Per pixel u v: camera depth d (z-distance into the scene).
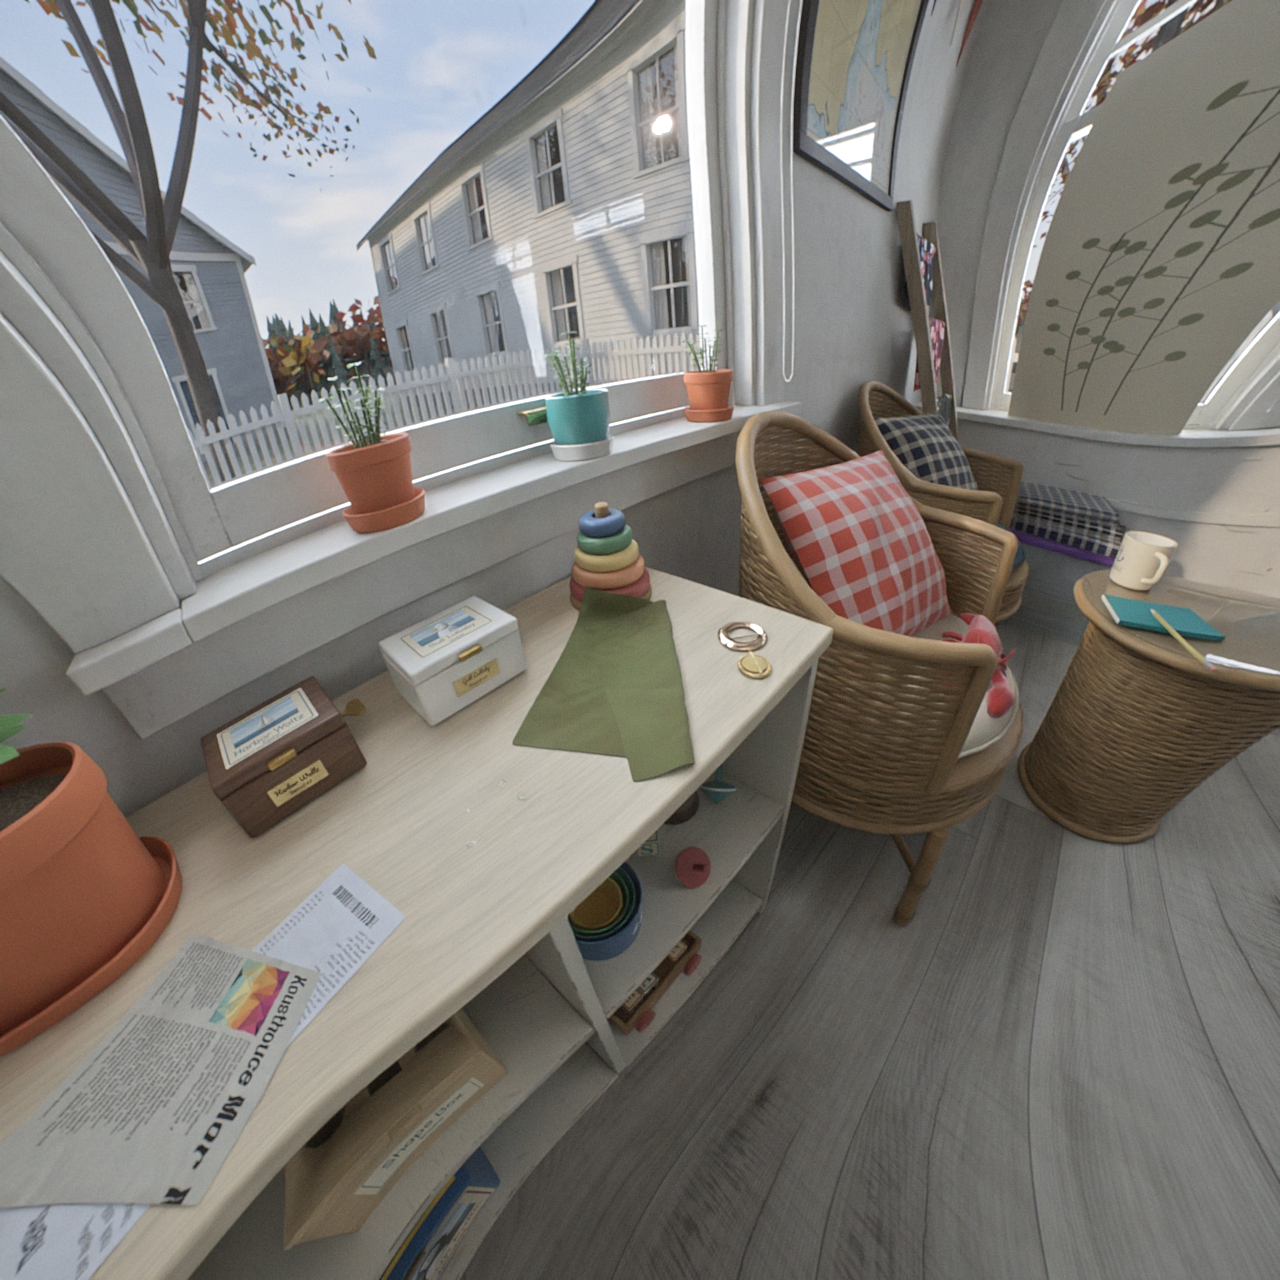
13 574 0.265
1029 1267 0.446
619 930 0.490
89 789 0.232
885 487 0.795
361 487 0.422
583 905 0.557
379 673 0.543
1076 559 1.376
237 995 0.229
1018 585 1.105
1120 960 0.643
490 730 0.432
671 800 0.352
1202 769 0.680
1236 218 1.086
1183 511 1.256
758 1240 0.460
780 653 0.488
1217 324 1.131
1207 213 1.104
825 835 0.973
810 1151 0.516
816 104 0.745
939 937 0.740
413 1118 0.302
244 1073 0.197
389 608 0.511
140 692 0.343
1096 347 1.296
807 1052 0.626
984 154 1.306
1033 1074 0.548
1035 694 1.225
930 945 0.732
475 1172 0.433
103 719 0.336
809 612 0.599
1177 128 1.107
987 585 0.841
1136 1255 0.456
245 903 0.285
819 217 0.896
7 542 0.260
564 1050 0.423
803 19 0.650
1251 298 1.096
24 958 0.208
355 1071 0.200
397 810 0.359
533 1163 0.498
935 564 0.804
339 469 0.410
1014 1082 0.544
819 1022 0.662
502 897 0.292
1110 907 0.709
